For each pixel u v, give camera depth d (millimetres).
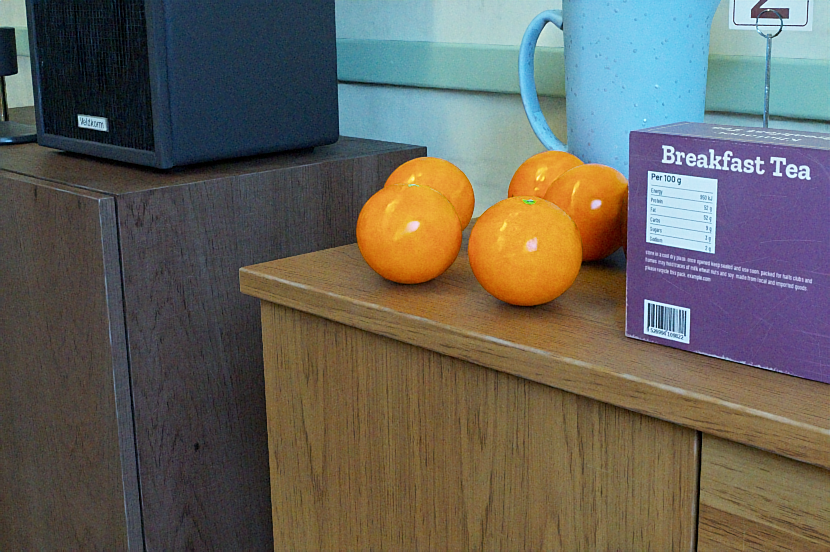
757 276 710
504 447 822
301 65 1419
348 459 955
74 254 1277
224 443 1370
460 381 843
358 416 935
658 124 1037
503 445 823
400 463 908
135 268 1256
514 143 1433
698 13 1025
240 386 1372
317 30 1426
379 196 910
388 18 1554
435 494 884
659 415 704
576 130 1073
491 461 834
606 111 1042
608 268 968
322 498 990
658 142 743
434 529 892
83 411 1328
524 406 801
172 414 1316
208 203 1304
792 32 1146
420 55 1497
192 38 1315
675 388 694
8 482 1524
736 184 710
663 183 746
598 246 959
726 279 726
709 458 698
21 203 1350
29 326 1392
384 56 1545
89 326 1281
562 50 1333
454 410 853
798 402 666
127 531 1303
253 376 1382
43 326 1364
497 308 862
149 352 1284
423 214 894
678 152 734
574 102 1069
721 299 731
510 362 786
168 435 1317
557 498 794
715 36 1208
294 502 1021
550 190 975
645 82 1026
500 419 820
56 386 1367
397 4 1537
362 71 1581
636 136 754
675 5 1012
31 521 1492
